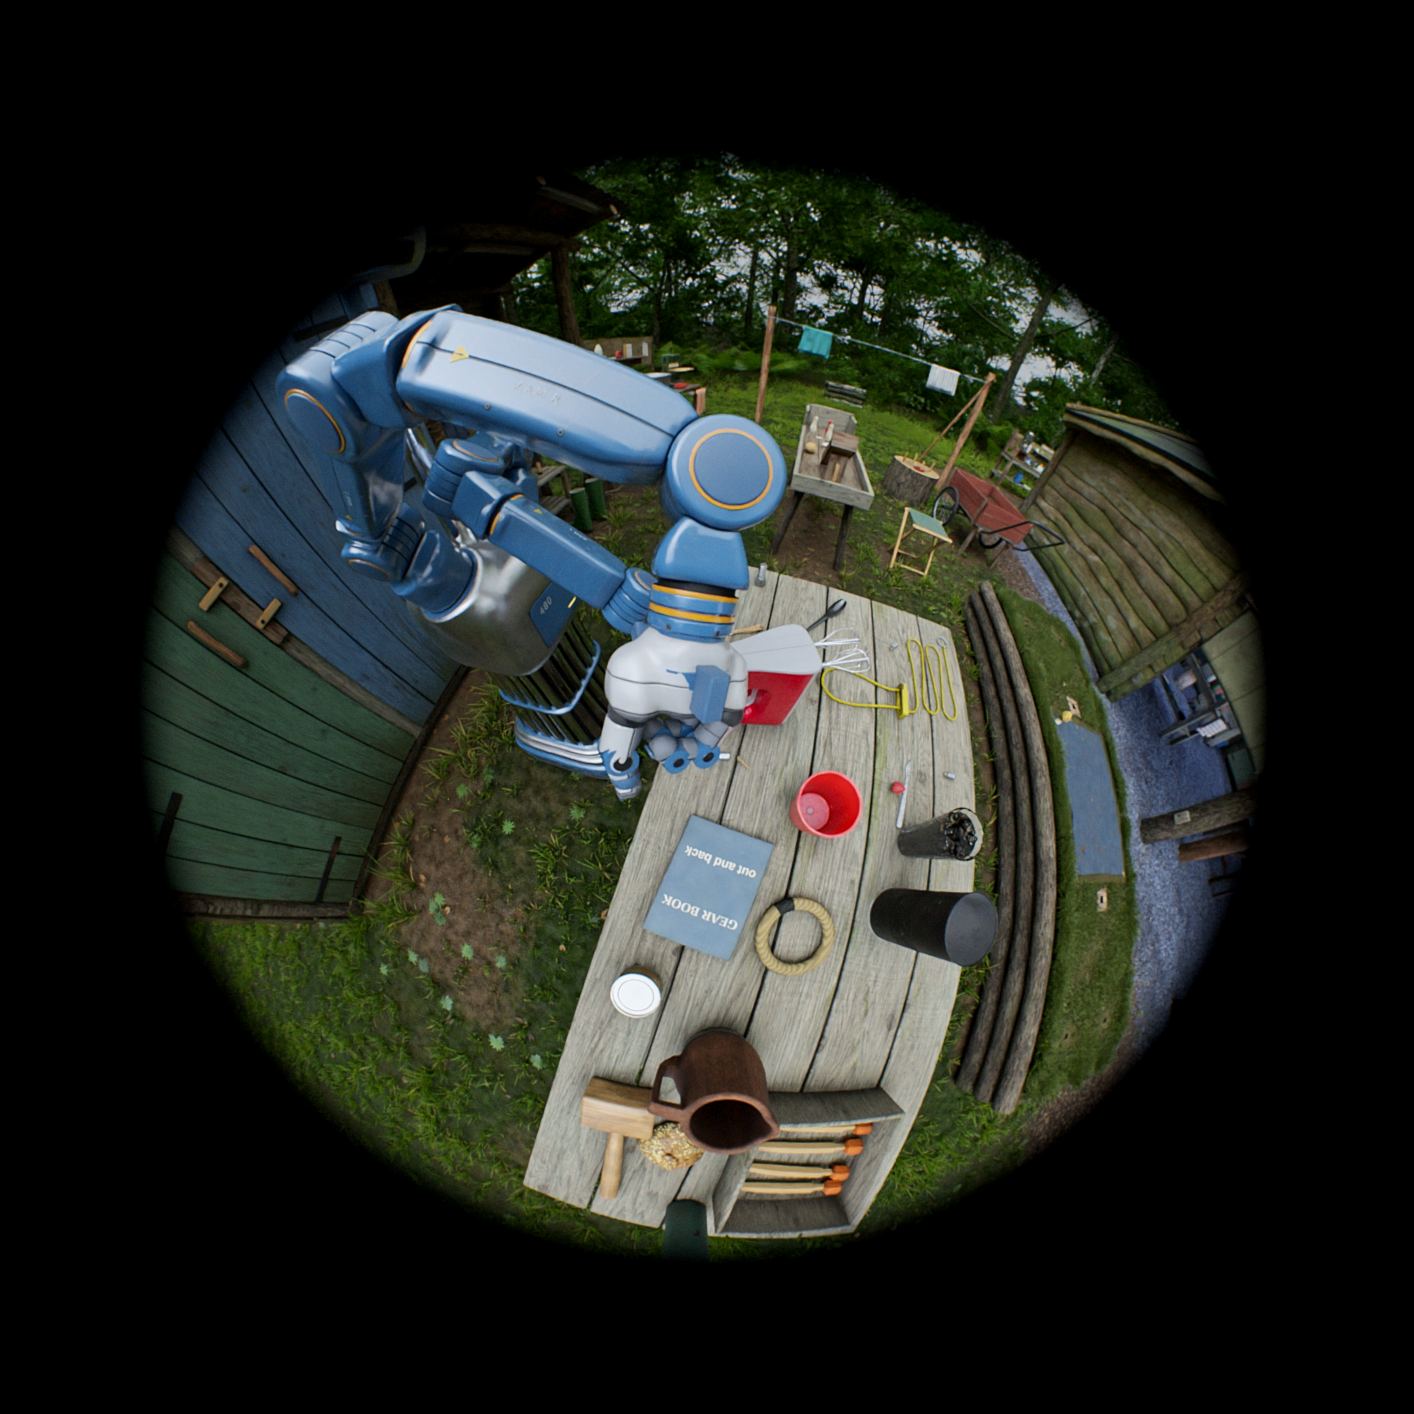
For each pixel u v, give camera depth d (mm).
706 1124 190
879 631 732
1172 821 747
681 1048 327
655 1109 182
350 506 176
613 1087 270
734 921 424
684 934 413
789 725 601
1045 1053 339
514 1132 465
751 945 416
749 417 4033
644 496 2370
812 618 739
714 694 182
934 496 3036
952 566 2185
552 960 909
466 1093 527
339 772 774
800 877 469
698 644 188
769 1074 301
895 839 496
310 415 61
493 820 1154
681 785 541
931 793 536
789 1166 181
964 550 2377
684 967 398
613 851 1134
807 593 782
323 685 671
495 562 494
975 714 1468
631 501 2292
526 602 551
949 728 606
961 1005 767
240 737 369
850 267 8239
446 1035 648
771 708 522
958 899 277
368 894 899
